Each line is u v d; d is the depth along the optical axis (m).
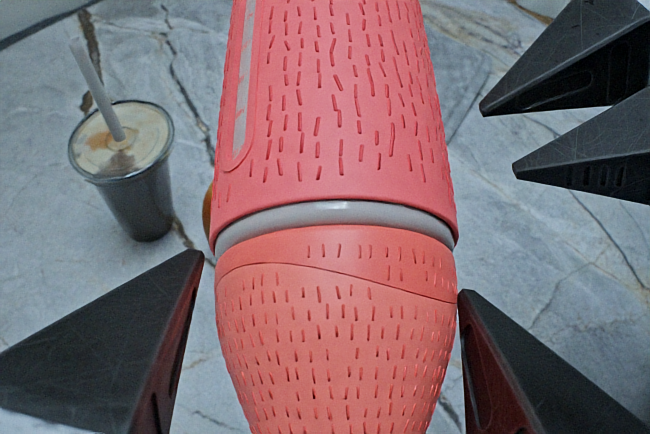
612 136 0.109
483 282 0.349
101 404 0.060
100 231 0.344
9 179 0.363
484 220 0.381
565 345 0.324
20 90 0.424
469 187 0.398
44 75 0.438
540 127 0.451
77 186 0.365
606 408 0.077
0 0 0.438
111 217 0.352
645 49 0.124
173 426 0.273
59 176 0.369
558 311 0.339
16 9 0.459
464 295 0.113
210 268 0.336
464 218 0.380
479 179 0.404
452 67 0.452
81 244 0.337
